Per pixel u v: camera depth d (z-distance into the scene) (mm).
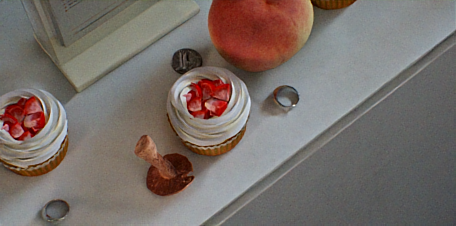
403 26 1060
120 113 1047
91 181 1021
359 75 1042
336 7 1069
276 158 1015
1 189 1025
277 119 1031
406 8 1067
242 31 994
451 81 1133
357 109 1055
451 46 1075
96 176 1022
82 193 1017
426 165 1254
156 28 1072
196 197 1006
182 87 996
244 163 1016
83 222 1005
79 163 1029
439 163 1276
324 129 1023
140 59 1068
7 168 1033
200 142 992
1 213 1015
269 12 994
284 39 999
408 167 1223
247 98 999
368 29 1061
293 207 1099
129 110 1047
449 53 1082
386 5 1070
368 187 1189
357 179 1154
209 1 1088
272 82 1047
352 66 1047
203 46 1069
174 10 1078
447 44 1076
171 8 1079
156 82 1057
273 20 992
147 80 1059
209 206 1001
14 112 1001
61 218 1003
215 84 996
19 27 1094
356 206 1205
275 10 995
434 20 1059
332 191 1134
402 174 1226
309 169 1061
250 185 1006
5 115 999
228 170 1014
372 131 1094
